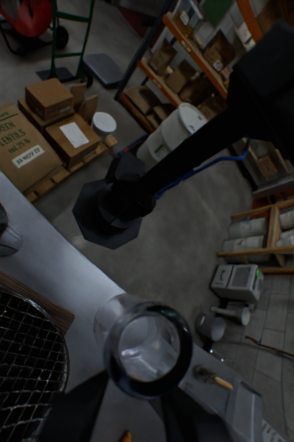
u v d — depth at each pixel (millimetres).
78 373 325
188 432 72
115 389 355
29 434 185
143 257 1524
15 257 324
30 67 1308
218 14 1836
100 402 98
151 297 1467
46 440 60
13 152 791
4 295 219
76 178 1350
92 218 430
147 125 1828
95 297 399
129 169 484
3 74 1160
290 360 1056
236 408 564
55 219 1188
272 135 123
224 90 1186
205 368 499
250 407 613
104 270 1300
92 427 85
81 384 92
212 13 1857
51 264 363
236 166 3185
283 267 1637
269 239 1666
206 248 2042
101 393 98
